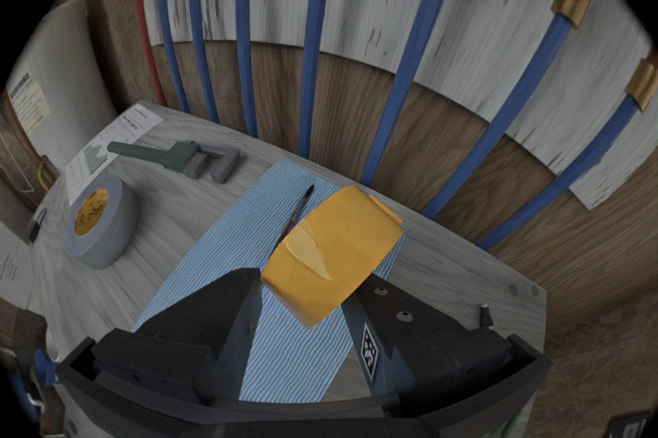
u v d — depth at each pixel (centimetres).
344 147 39.5
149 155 25.6
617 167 12.1
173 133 31.0
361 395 17.5
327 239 9.1
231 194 26.5
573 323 42.1
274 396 15.9
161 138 30.0
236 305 7.2
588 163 13.0
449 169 32.6
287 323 19.8
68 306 12.6
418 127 29.7
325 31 21.4
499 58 15.1
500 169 27.5
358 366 19.0
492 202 32.7
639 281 16.0
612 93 7.2
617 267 20.8
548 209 26.6
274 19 21.4
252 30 23.6
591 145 11.9
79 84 25.4
